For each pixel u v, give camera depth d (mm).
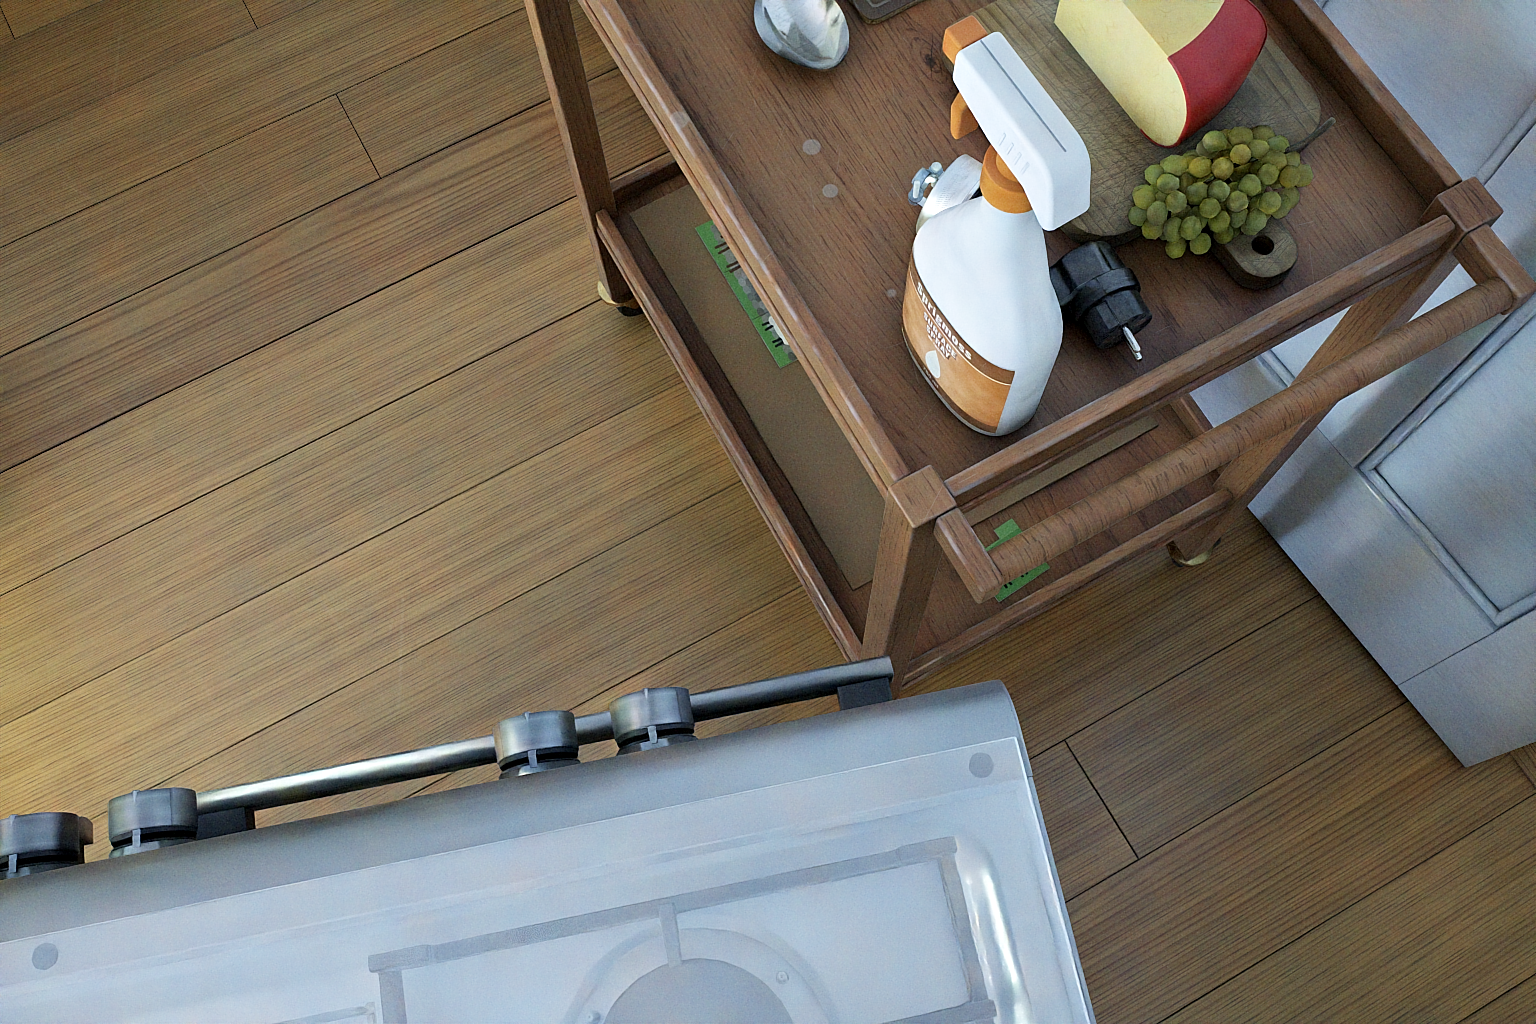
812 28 978
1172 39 861
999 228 715
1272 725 1545
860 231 929
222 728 1571
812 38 975
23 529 1654
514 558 1628
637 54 945
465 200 1784
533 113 1824
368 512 1651
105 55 1869
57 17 1891
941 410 886
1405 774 1525
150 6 1893
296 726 1570
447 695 1578
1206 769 1531
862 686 899
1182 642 1578
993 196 688
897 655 1148
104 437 1690
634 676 1580
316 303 1741
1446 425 1241
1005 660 1576
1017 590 1353
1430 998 1450
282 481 1666
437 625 1604
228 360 1719
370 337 1725
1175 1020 1449
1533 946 1464
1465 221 887
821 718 692
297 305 1741
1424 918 1476
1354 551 1468
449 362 1711
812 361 888
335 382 1706
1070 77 942
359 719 1571
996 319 762
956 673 1572
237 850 669
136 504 1661
